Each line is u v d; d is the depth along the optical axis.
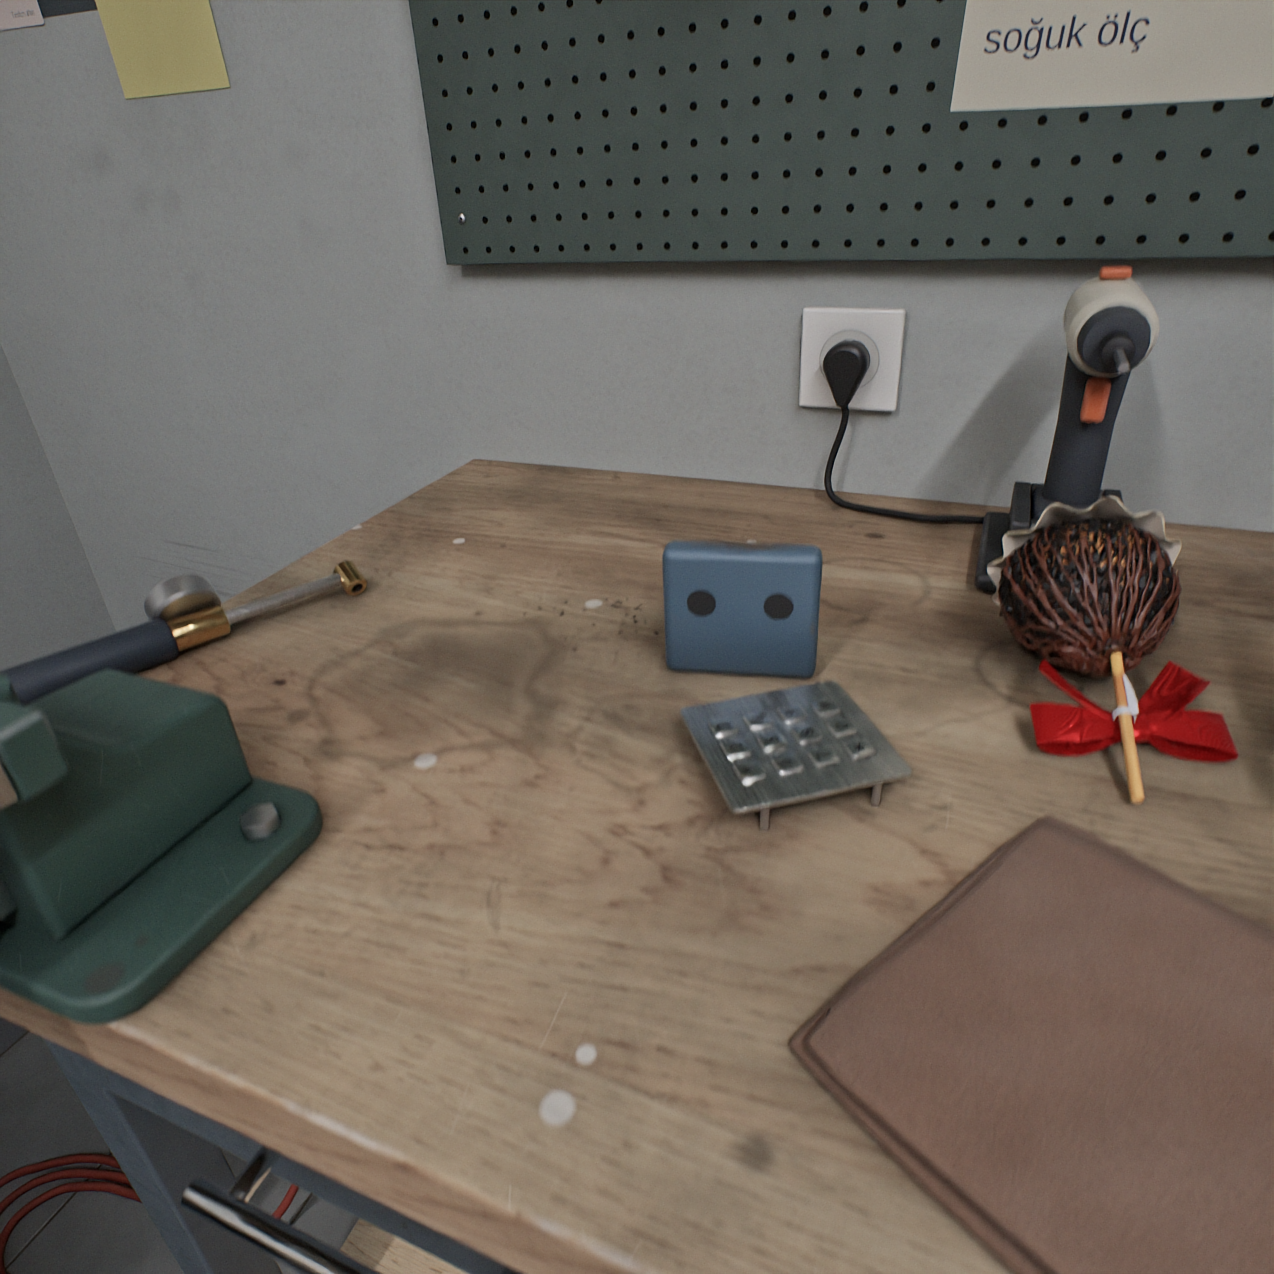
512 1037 0.306
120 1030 0.319
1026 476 0.709
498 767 0.445
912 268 0.669
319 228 0.866
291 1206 1.088
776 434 0.779
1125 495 0.686
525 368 0.849
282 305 0.931
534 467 0.883
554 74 0.684
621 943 0.341
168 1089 0.328
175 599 0.560
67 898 0.335
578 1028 0.308
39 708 0.380
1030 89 0.568
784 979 0.322
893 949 0.324
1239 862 0.361
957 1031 0.286
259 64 0.807
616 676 0.518
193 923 0.343
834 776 0.397
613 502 0.780
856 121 0.617
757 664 0.501
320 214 0.858
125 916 0.348
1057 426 0.581
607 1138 0.273
